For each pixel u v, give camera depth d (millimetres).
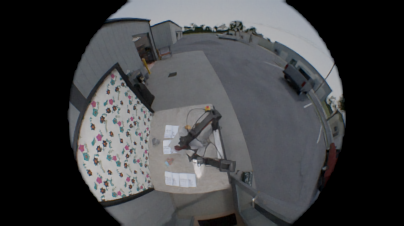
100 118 207
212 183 677
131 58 1715
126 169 350
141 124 799
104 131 236
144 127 856
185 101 2178
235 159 1436
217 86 2520
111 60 725
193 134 622
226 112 2012
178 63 3596
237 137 1683
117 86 389
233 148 1559
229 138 1675
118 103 427
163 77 2894
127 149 467
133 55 1772
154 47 3469
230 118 1926
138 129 723
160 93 2373
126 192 185
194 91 2382
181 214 684
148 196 442
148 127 954
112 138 312
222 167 450
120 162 316
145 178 546
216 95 2305
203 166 785
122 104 485
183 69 3166
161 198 634
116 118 397
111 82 299
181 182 656
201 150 880
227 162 456
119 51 894
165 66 3522
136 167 496
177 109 1167
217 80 2698
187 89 2433
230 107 2095
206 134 984
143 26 1340
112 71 274
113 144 307
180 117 1099
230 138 1674
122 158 360
